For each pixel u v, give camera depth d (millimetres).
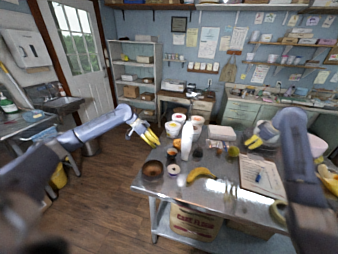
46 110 1488
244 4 1758
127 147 2225
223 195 634
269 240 997
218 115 2776
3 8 1181
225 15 2065
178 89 2473
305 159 403
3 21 1193
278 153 922
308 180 383
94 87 2308
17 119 1165
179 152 877
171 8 2098
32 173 296
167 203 1192
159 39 2463
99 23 2154
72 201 1430
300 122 442
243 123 2191
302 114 443
